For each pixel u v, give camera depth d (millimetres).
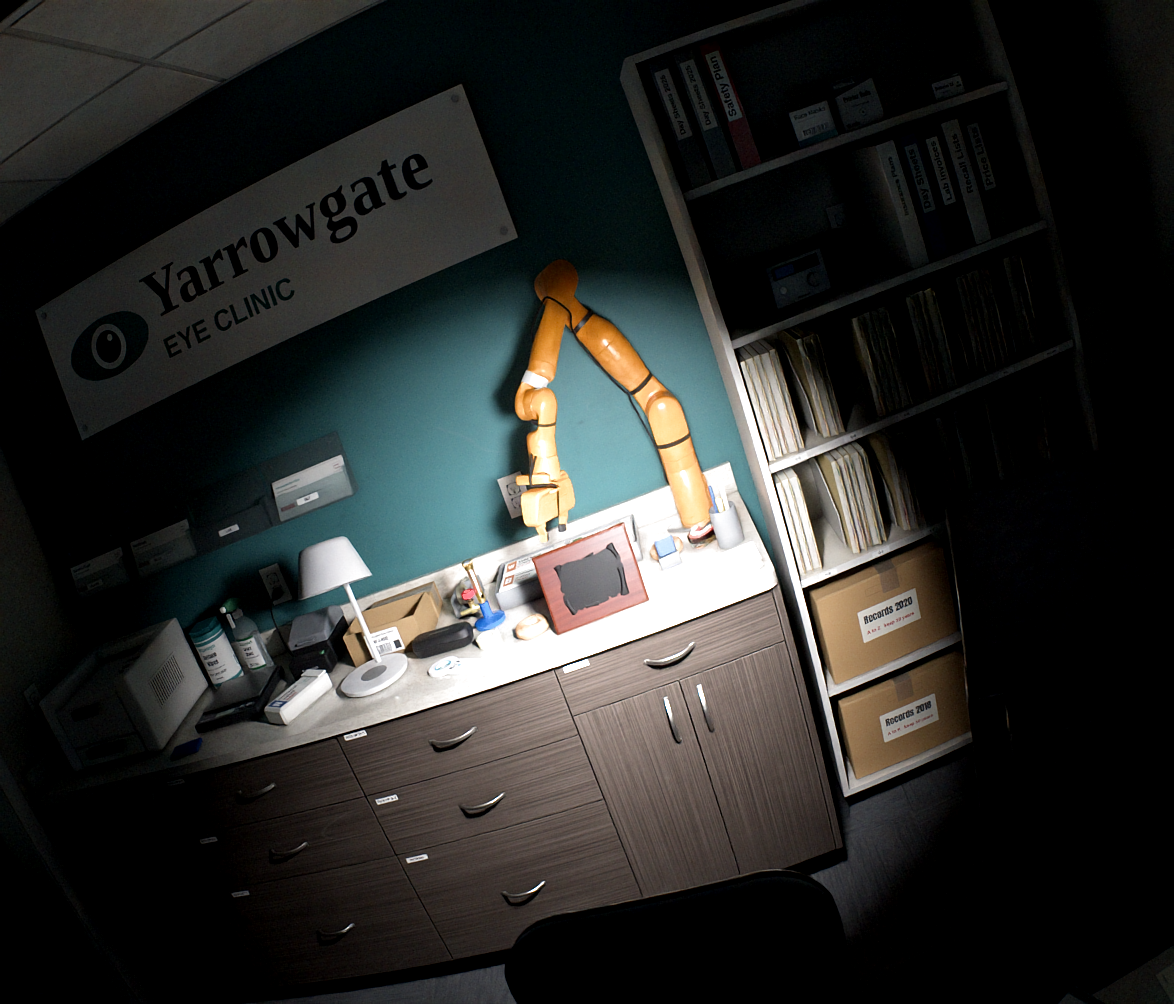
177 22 1755
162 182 2465
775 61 2233
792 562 2188
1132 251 2136
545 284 2280
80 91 1839
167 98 2255
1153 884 1347
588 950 999
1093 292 2287
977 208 1968
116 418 2622
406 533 2643
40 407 2664
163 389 2586
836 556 2244
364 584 2693
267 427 2607
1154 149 1827
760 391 2146
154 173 2460
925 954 1757
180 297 2517
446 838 2209
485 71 2324
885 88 2217
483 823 2187
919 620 2223
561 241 2414
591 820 2158
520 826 2180
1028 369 2122
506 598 2381
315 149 2410
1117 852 1037
